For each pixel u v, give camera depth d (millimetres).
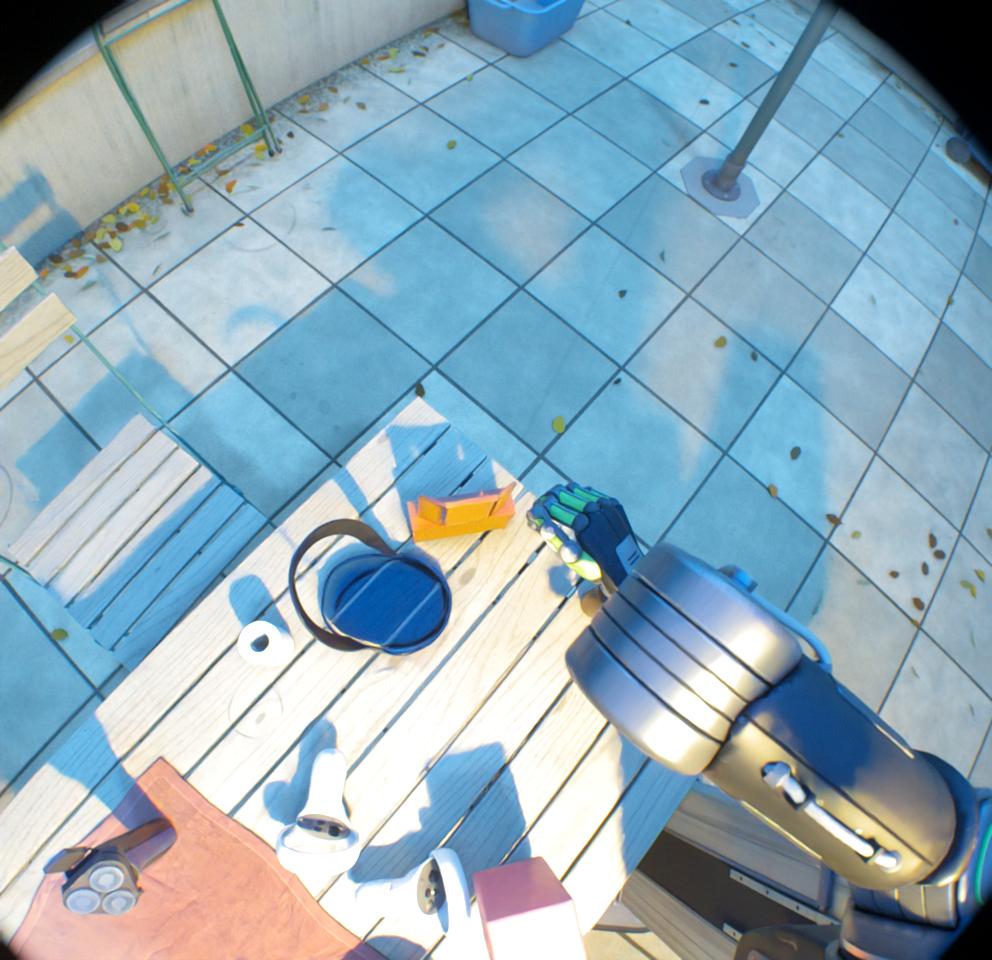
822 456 1672
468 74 1975
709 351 1729
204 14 1355
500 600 687
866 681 1479
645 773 648
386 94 1898
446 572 689
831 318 1848
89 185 1492
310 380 1528
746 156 1798
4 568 1278
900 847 249
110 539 893
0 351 696
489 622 677
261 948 543
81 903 398
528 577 699
